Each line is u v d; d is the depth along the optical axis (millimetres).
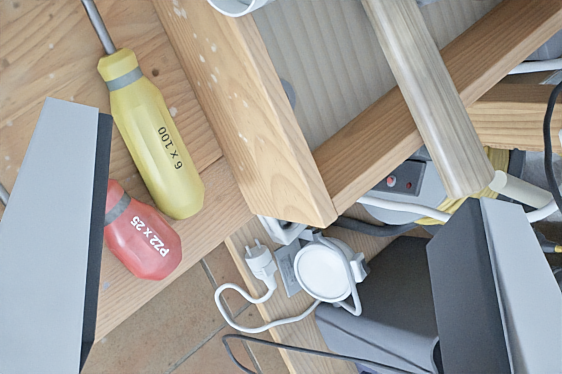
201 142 571
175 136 530
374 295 1457
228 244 1403
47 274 99
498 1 686
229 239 1392
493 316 121
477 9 675
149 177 532
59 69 511
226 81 526
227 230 594
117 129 538
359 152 581
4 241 100
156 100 520
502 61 607
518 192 1243
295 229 1410
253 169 565
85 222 105
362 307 1443
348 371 1580
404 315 1374
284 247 1448
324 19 598
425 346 1298
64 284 99
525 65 983
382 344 1378
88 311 102
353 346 1458
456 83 604
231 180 589
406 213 1332
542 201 1289
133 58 513
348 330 1440
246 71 505
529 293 123
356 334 1426
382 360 1409
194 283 1630
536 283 124
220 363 1693
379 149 573
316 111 608
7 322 94
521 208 133
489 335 120
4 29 490
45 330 95
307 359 1522
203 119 569
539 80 1075
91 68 522
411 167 1324
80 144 112
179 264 578
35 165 108
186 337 1641
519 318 119
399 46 545
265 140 534
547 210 696
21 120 504
